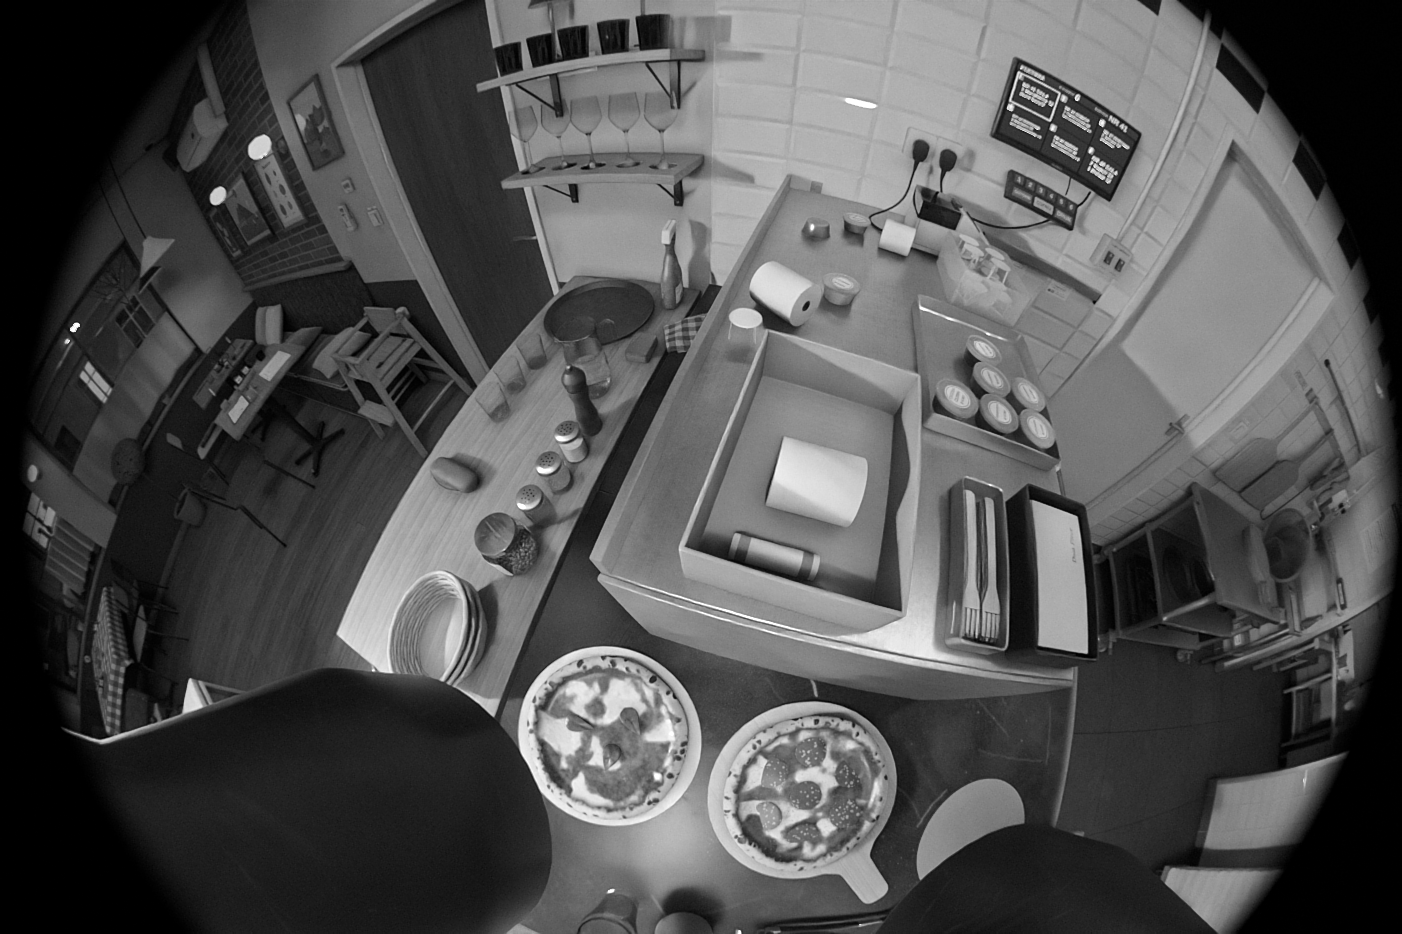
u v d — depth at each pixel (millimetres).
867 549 362
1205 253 409
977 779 518
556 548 772
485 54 614
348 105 606
